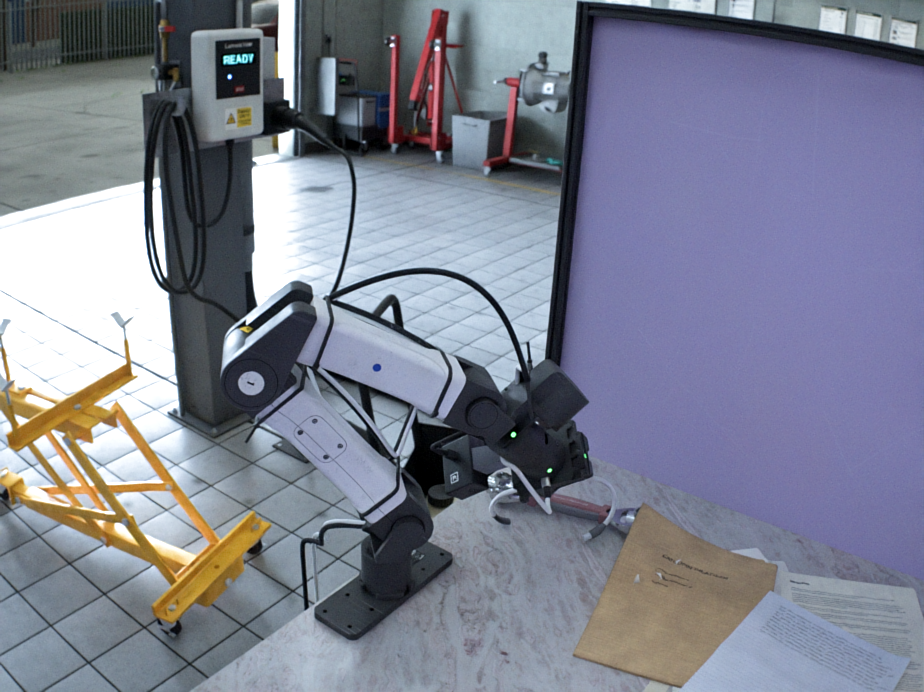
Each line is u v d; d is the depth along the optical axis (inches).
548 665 34.80
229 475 107.65
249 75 99.74
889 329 37.99
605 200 45.64
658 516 43.15
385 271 188.06
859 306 38.64
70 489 93.11
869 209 36.89
